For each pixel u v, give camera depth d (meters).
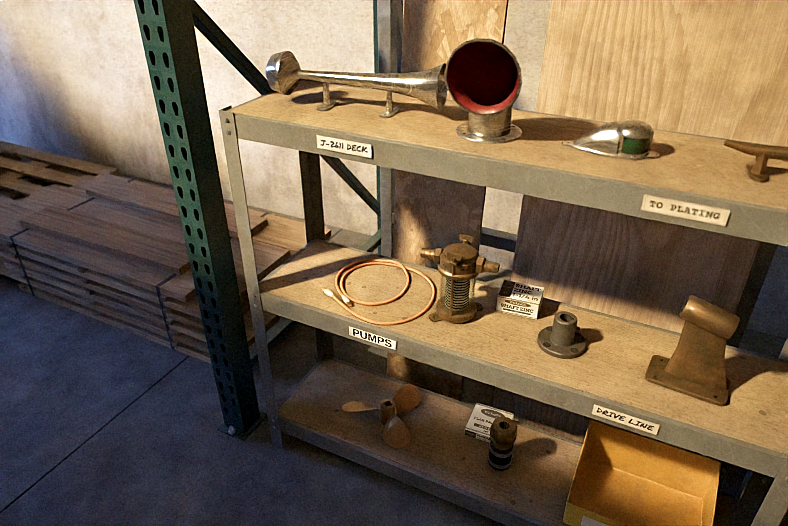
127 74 3.061
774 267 2.074
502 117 1.078
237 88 2.778
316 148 1.171
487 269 1.284
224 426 1.814
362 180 2.704
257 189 3.031
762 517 1.105
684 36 1.231
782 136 1.223
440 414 1.700
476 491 1.481
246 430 1.793
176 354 2.107
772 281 2.100
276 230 2.312
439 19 1.445
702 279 1.410
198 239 1.450
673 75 1.268
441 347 1.287
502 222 2.480
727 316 1.083
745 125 1.245
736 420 1.105
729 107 1.245
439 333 1.326
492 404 1.897
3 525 1.535
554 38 1.346
